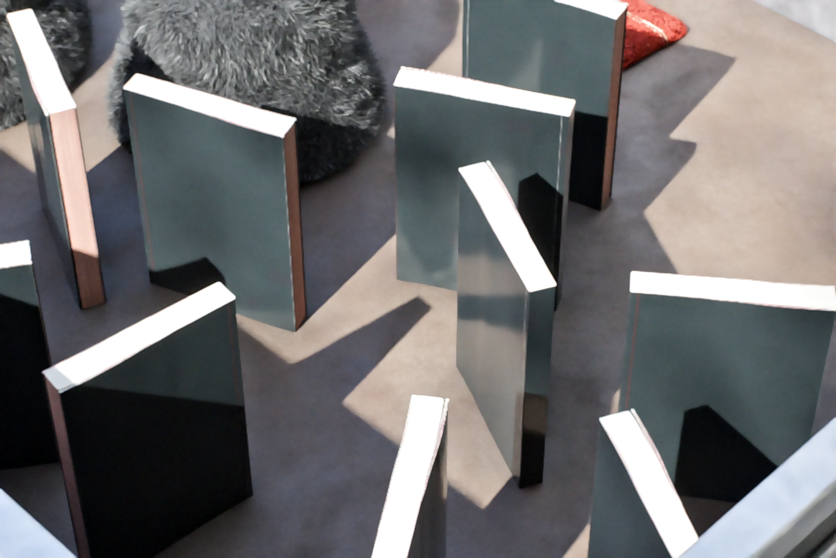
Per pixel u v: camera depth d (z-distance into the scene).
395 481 1.204
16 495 1.471
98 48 1.893
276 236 1.532
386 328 1.604
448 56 1.883
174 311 1.317
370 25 1.921
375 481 1.480
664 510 1.186
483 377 1.499
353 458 1.498
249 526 1.448
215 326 1.330
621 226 1.698
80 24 1.854
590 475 1.485
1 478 1.483
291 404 1.540
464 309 1.507
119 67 1.768
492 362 1.464
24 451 1.479
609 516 1.271
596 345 1.589
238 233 1.549
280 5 1.652
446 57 1.881
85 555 1.389
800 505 1.034
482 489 1.474
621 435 1.232
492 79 1.676
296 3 1.649
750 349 1.353
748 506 1.033
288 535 1.441
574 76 1.630
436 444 1.229
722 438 1.419
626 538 1.243
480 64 1.672
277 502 1.465
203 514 1.441
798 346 1.344
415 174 1.561
